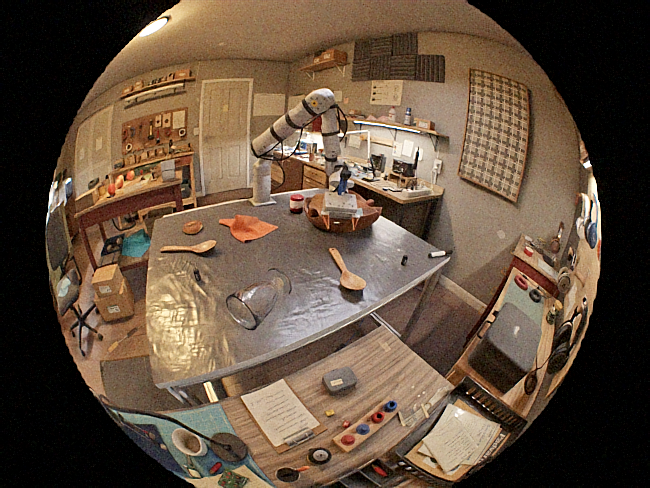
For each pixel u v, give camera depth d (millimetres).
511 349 350
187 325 454
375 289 651
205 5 615
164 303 495
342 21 1379
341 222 878
